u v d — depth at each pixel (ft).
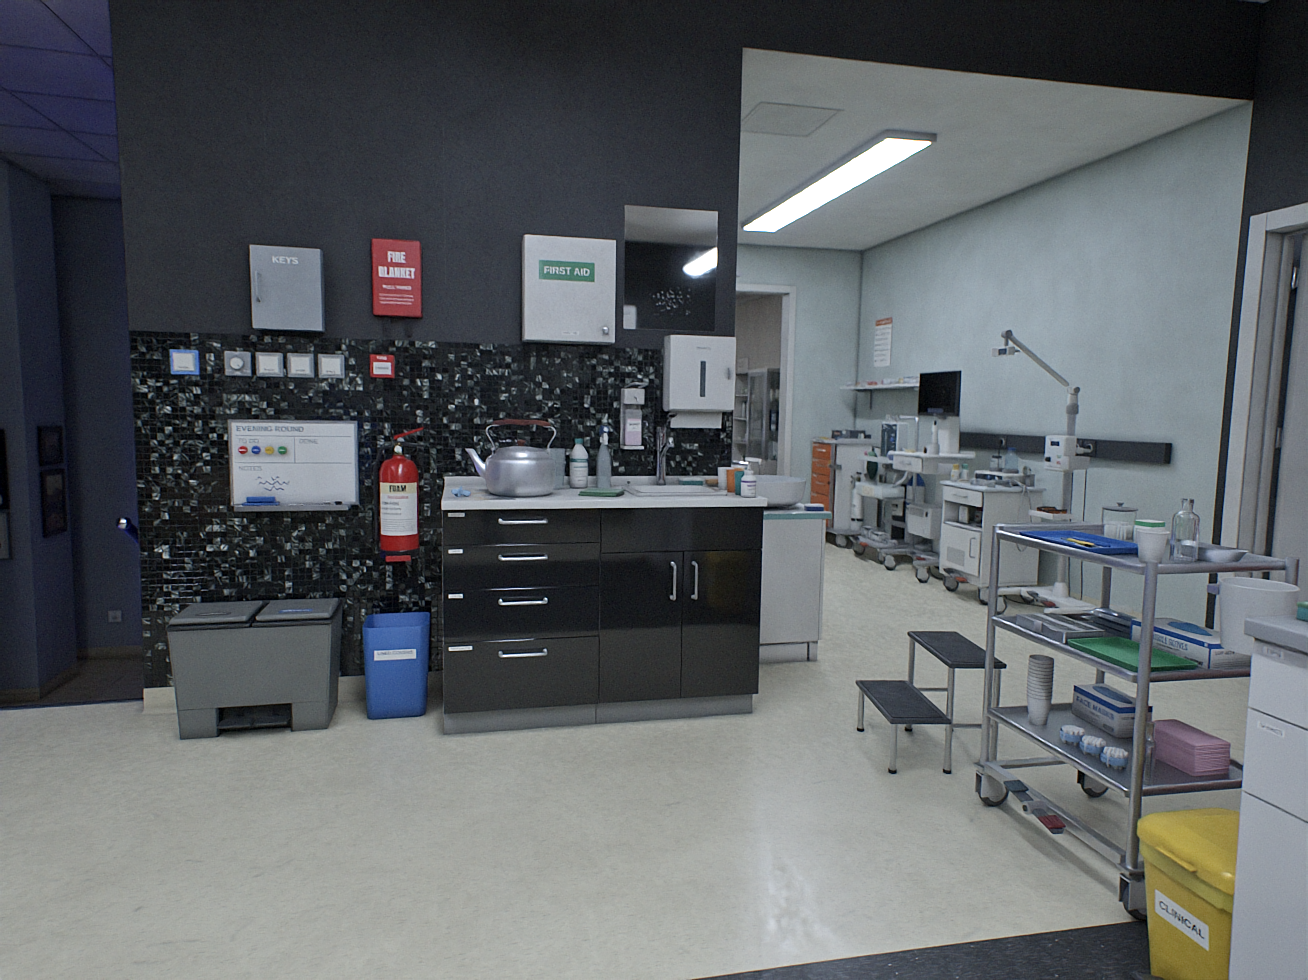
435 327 10.930
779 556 12.902
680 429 11.789
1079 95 13.132
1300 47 12.616
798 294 25.603
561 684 10.076
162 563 10.485
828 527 24.401
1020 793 7.633
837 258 25.766
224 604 10.342
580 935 6.312
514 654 9.782
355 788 8.634
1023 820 8.215
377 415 10.867
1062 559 15.662
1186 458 14.474
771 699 11.429
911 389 23.144
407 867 7.193
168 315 10.235
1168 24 12.863
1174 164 14.726
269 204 10.357
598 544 10.005
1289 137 12.754
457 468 11.158
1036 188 18.164
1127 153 15.738
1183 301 14.531
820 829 7.943
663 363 11.639
